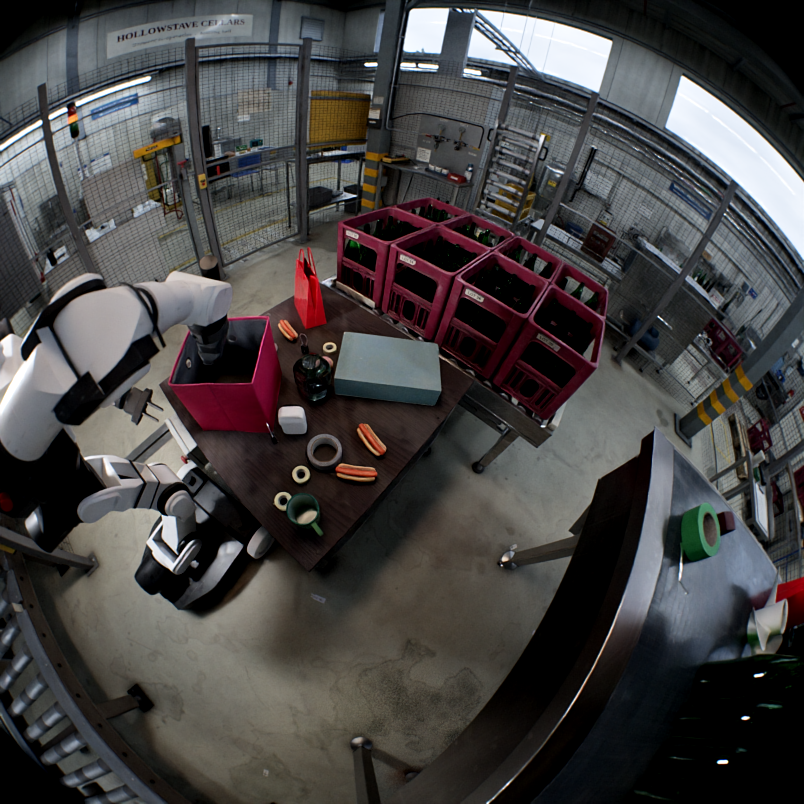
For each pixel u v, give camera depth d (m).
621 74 1.849
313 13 2.861
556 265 1.353
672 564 0.317
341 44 4.108
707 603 0.245
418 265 1.081
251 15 2.161
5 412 0.129
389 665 0.973
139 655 0.710
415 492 1.531
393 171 2.899
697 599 0.258
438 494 1.537
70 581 0.783
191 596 0.902
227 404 0.794
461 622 1.126
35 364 0.137
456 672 0.958
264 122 4.808
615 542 0.459
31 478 0.183
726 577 0.268
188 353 0.811
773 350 0.912
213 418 0.847
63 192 0.783
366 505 0.848
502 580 1.267
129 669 0.628
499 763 0.177
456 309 1.098
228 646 0.906
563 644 0.358
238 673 0.828
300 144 2.096
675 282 1.626
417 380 1.028
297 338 1.217
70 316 0.164
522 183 1.915
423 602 1.183
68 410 0.171
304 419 0.901
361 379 1.001
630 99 2.125
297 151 2.133
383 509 1.457
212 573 0.991
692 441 1.995
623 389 2.258
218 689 0.742
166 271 1.920
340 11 3.119
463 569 1.298
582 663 0.257
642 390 2.304
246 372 1.067
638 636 0.244
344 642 1.026
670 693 0.142
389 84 1.876
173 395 0.971
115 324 0.203
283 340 1.202
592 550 0.520
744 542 0.313
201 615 0.968
